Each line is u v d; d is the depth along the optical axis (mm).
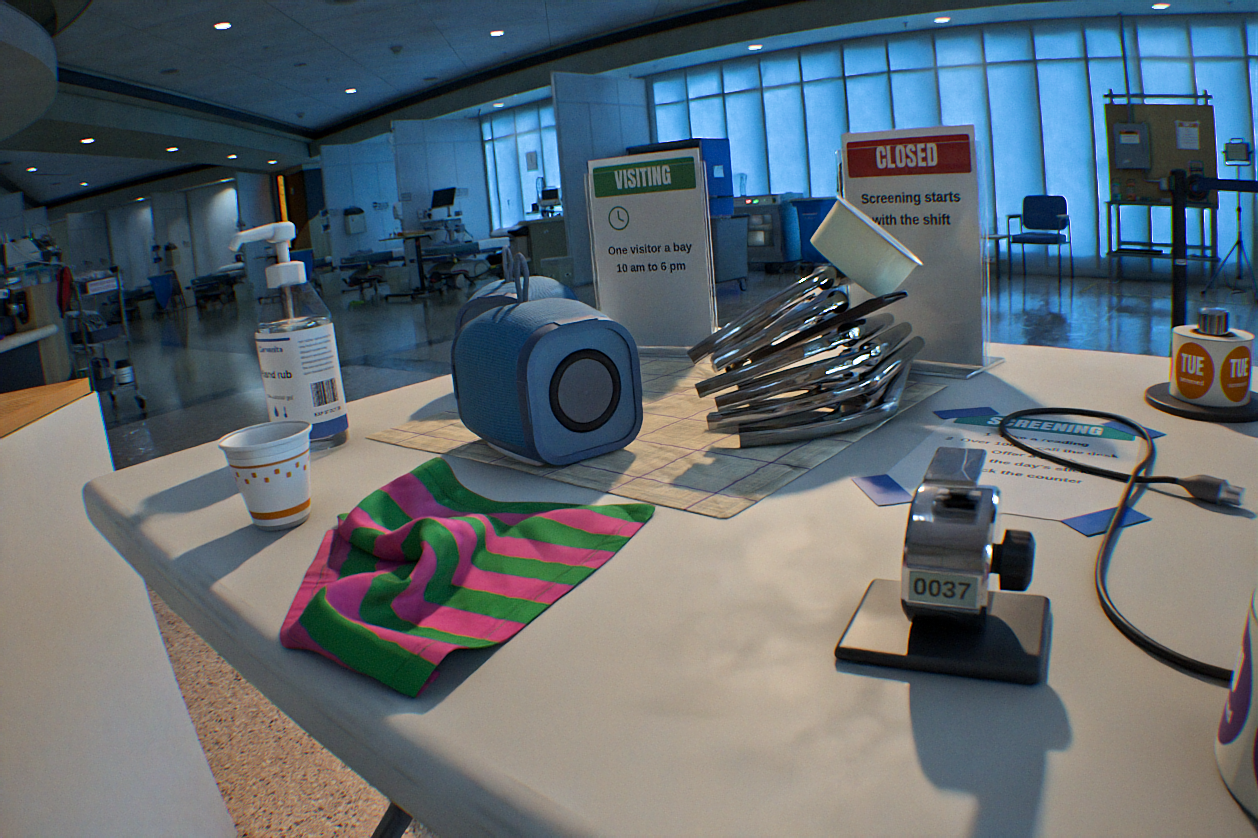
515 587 358
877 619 291
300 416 598
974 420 544
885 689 257
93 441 923
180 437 4036
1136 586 294
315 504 493
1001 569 258
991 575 259
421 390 816
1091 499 386
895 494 425
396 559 385
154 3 5598
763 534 394
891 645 272
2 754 602
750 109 9844
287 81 10166
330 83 10911
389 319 8608
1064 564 323
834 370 524
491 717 263
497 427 529
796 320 527
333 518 466
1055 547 340
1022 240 7486
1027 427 516
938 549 255
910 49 8263
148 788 890
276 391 601
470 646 296
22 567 712
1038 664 246
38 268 3307
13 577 691
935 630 278
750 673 277
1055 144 7520
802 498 435
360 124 14131
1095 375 639
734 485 463
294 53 8665
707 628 311
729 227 7675
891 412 553
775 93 9549
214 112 10359
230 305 15215
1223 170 6379
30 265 3408
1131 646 254
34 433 774
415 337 6904
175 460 632
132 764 865
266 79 9747
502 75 11374
